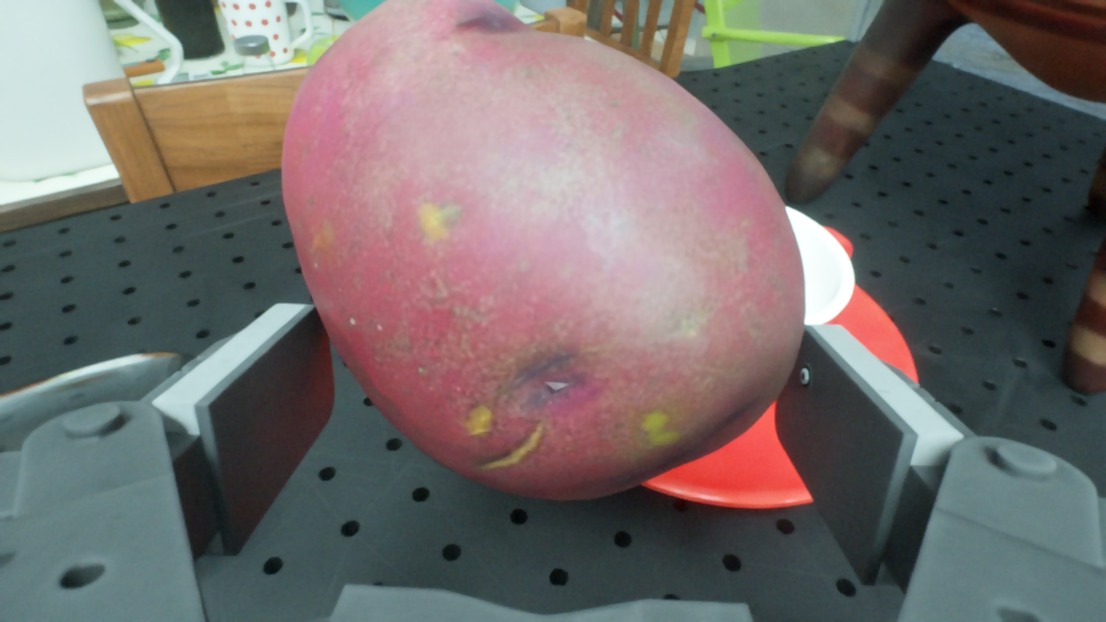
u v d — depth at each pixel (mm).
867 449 77
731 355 76
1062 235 353
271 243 328
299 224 87
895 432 71
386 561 198
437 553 201
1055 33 215
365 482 220
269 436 87
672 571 198
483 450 83
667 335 71
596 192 69
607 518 211
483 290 72
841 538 83
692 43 3236
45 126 560
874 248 338
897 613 189
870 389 79
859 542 78
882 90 312
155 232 334
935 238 347
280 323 94
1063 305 304
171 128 407
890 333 255
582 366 73
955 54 558
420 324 76
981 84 531
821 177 350
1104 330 240
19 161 567
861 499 78
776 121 461
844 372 84
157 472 57
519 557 200
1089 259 335
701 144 75
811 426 94
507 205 70
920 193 385
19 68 525
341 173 79
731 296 73
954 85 527
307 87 86
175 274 307
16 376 254
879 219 360
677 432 80
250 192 367
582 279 70
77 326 277
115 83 386
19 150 561
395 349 80
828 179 351
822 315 201
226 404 75
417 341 77
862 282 315
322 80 83
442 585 193
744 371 79
